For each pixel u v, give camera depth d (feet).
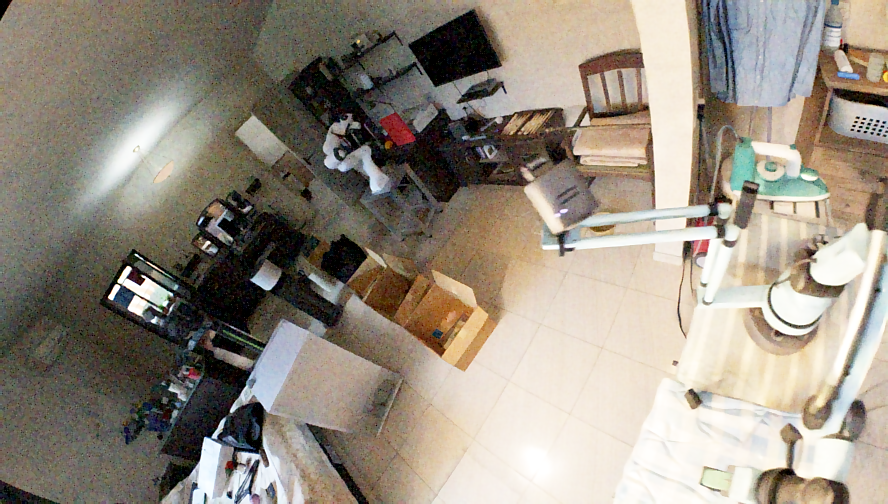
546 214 1.042
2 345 3.921
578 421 4.211
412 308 6.657
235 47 8.977
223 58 8.933
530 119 6.891
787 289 1.142
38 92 2.007
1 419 2.875
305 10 7.641
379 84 8.492
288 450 4.933
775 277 1.582
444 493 4.521
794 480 0.620
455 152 8.598
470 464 4.650
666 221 4.140
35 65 1.621
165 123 9.015
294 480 4.350
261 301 14.376
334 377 5.078
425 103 9.268
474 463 4.629
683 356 1.737
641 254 5.257
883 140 1.772
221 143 12.298
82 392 6.729
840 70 1.725
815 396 0.661
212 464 5.190
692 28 2.275
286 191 15.386
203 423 7.371
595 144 4.924
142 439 7.679
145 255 10.775
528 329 5.699
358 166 9.978
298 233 16.438
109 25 2.581
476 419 5.128
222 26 6.519
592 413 4.171
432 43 6.130
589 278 5.612
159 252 11.257
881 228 0.400
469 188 9.792
